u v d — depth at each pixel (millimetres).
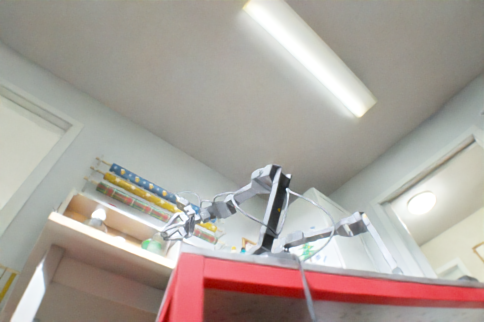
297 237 1149
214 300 506
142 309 607
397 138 2343
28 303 463
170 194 1712
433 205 2912
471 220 3037
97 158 1534
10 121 2055
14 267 970
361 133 2294
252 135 2254
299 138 2294
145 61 1853
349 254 1752
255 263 438
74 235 556
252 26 1754
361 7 1706
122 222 1350
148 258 615
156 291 661
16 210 1101
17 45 1726
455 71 1988
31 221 1127
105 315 780
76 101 1836
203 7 1673
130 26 1713
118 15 1669
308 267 463
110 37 1745
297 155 2399
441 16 1745
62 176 1381
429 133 2149
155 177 1866
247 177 2521
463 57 1922
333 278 463
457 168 2599
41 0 1581
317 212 1975
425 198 2734
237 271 416
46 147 2218
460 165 2577
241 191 919
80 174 1467
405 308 590
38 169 1299
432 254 3214
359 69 1958
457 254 2987
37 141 2179
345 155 2426
